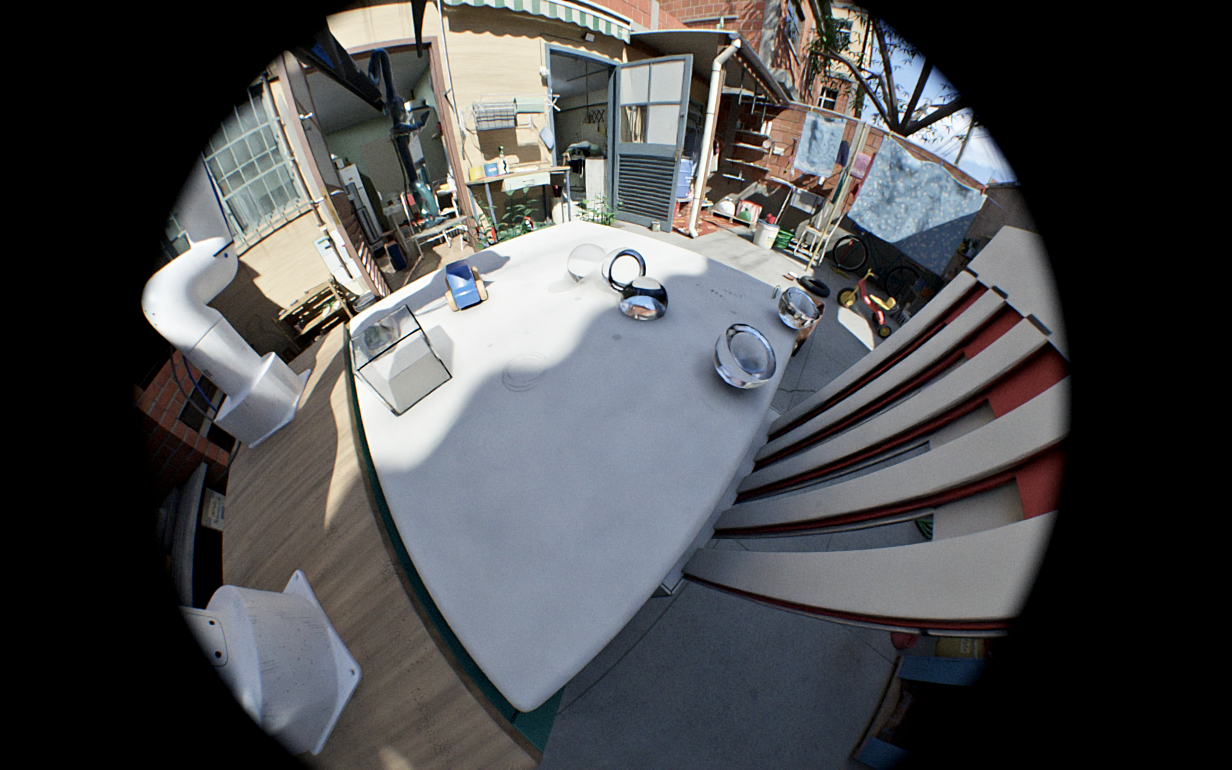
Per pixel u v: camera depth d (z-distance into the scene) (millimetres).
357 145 2104
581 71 2269
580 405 234
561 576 146
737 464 198
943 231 866
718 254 2329
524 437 213
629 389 246
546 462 199
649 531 165
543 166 1985
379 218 3239
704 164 1889
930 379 118
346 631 97
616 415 227
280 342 1111
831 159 1349
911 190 921
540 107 1288
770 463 339
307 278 1093
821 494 163
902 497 86
